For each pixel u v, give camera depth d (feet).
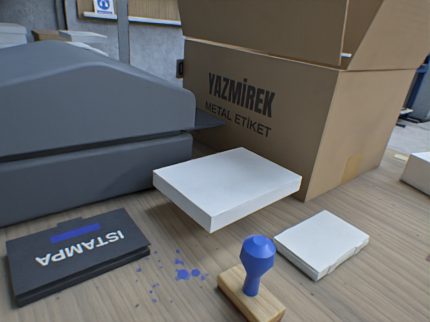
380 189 1.531
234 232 1.096
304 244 1.012
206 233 1.075
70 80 0.908
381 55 1.175
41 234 0.915
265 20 1.224
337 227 1.121
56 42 1.282
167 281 0.863
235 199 0.988
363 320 0.812
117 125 1.061
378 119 1.499
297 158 1.307
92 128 1.010
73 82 0.915
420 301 0.892
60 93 0.906
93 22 5.205
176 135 1.263
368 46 1.064
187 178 1.084
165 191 1.073
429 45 1.423
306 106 1.214
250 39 1.338
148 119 1.128
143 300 0.798
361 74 1.191
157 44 6.076
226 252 0.997
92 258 0.849
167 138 1.230
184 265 0.925
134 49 5.832
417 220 1.299
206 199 0.970
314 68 1.149
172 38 6.222
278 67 1.280
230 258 0.973
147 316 0.757
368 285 0.929
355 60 1.071
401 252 1.091
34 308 0.745
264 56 1.327
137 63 5.982
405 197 1.480
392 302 0.878
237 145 1.599
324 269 0.927
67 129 0.961
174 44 6.305
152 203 1.210
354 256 1.044
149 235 1.033
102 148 1.075
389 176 1.689
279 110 1.326
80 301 0.775
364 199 1.419
